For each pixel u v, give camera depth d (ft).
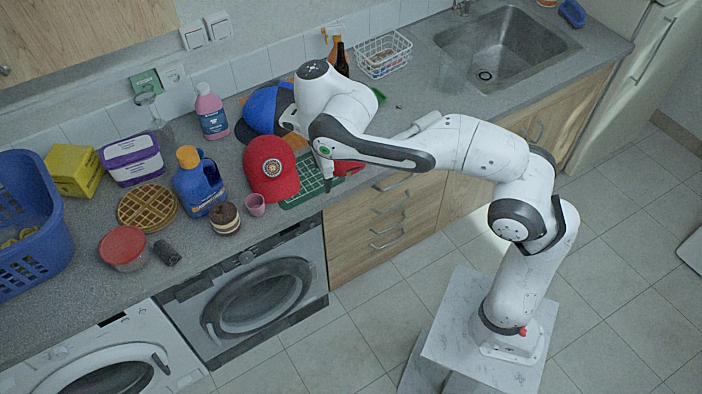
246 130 5.883
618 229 8.593
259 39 5.990
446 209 7.574
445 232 8.598
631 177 9.240
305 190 5.410
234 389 7.124
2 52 3.588
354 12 6.477
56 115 5.290
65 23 3.679
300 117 3.615
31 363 4.789
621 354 7.348
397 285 8.032
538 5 7.329
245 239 5.072
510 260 3.839
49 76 4.963
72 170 5.111
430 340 4.980
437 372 7.188
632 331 7.547
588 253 8.329
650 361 7.284
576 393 7.037
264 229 5.139
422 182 6.528
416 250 8.400
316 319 7.716
